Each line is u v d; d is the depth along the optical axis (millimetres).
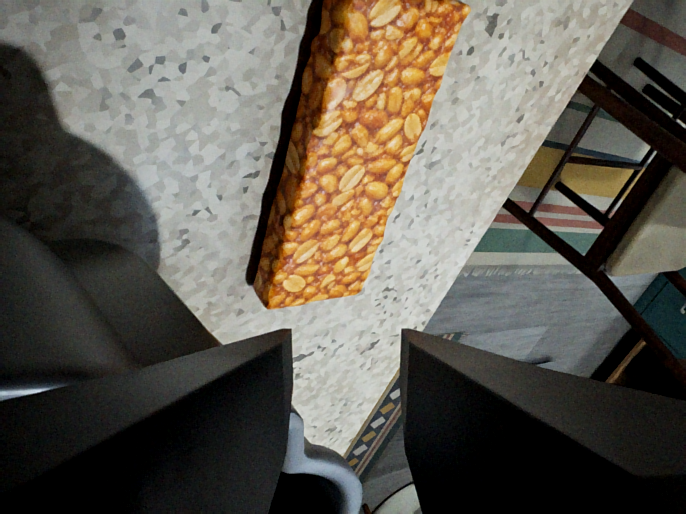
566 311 2833
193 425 64
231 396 75
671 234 1627
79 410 55
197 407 64
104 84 176
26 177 181
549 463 53
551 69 277
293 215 228
